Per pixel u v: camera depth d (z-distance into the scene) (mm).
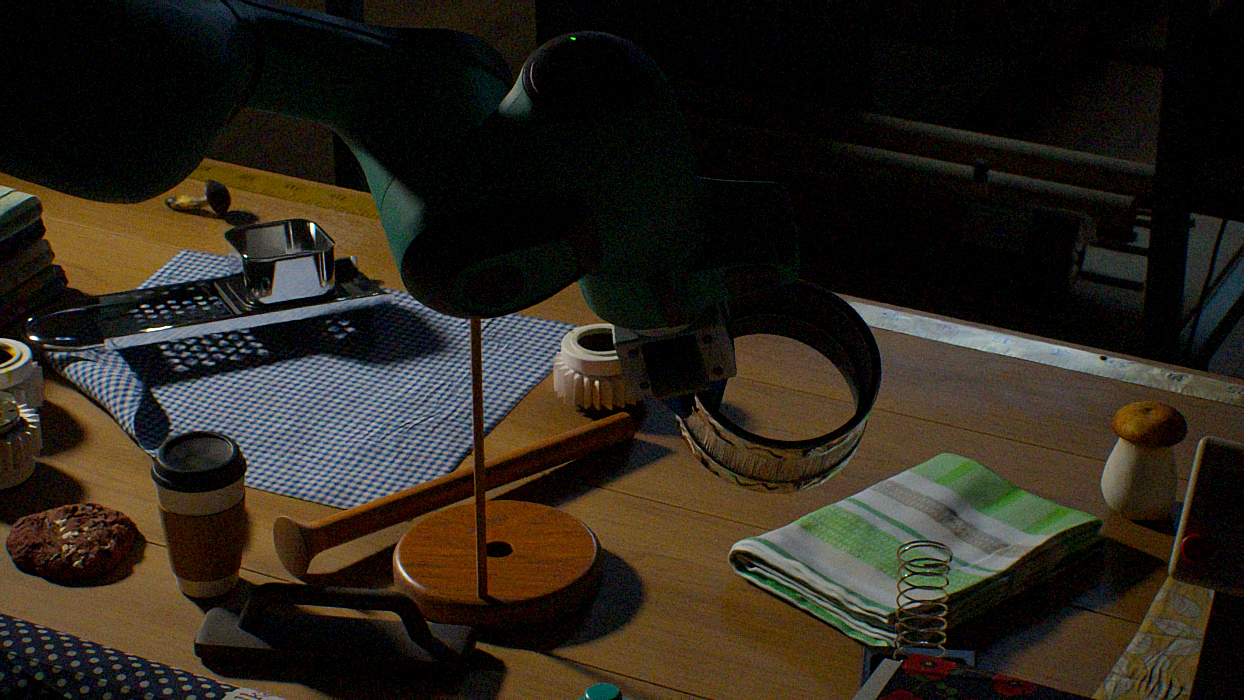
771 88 4658
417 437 2280
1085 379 2364
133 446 2270
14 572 2103
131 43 1447
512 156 1581
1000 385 2355
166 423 2302
